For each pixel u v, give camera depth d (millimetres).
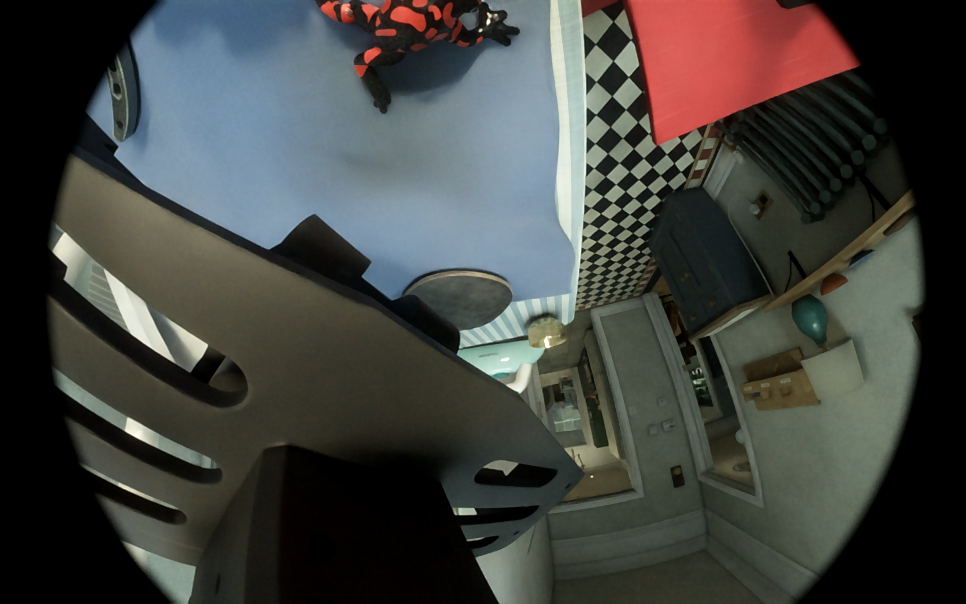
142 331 118
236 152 119
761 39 113
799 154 541
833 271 487
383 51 86
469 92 124
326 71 98
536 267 301
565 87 124
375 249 236
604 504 1916
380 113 127
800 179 575
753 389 1025
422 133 143
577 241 265
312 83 101
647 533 1666
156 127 80
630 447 2095
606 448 5442
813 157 458
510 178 183
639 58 162
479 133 148
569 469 60
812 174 489
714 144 986
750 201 933
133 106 58
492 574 616
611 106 857
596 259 1911
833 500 426
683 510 1654
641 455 2037
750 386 1050
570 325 3298
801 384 693
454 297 315
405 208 197
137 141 78
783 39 104
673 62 156
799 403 737
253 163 131
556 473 57
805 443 671
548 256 283
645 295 2655
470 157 164
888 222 233
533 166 174
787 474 751
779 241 810
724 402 4909
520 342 592
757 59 131
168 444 430
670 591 1039
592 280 2221
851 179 355
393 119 131
